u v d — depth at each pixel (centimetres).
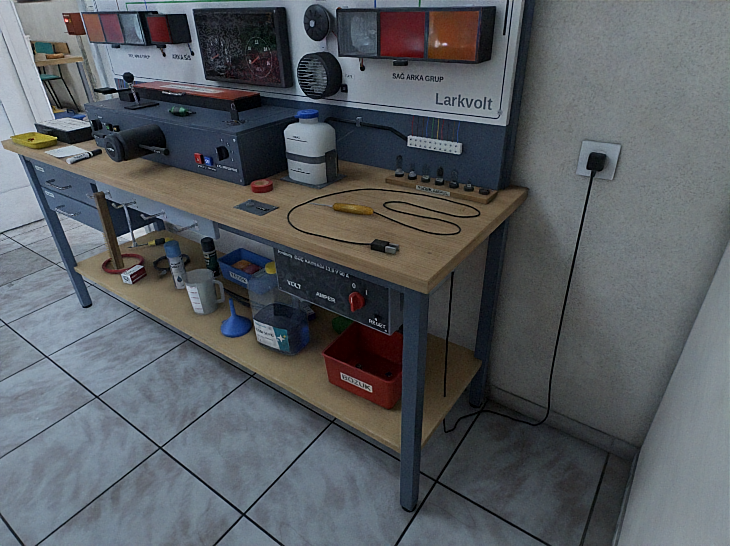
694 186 101.9
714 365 71.4
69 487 139.7
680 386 99.9
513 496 133.4
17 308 223.0
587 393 140.9
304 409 163.6
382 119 132.6
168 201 126.6
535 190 123.0
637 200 109.8
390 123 131.6
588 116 108.1
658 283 115.1
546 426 154.5
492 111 113.0
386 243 94.6
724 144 95.7
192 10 151.8
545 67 108.9
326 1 126.2
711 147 97.2
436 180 123.2
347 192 124.0
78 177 162.1
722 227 102.2
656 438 110.0
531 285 136.0
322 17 125.0
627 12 95.6
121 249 224.9
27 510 133.7
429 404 135.0
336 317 165.7
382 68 125.2
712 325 85.7
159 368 183.9
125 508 133.4
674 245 109.3
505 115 111.6
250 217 111.5
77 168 151.2
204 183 133.0
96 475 143.0
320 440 152.0
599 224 117.2
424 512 130.0
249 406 165.5
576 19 101.2
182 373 181.1
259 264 199.0
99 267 210.1
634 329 123.8
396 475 140.2
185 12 159.6
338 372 137.6
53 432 157.8
